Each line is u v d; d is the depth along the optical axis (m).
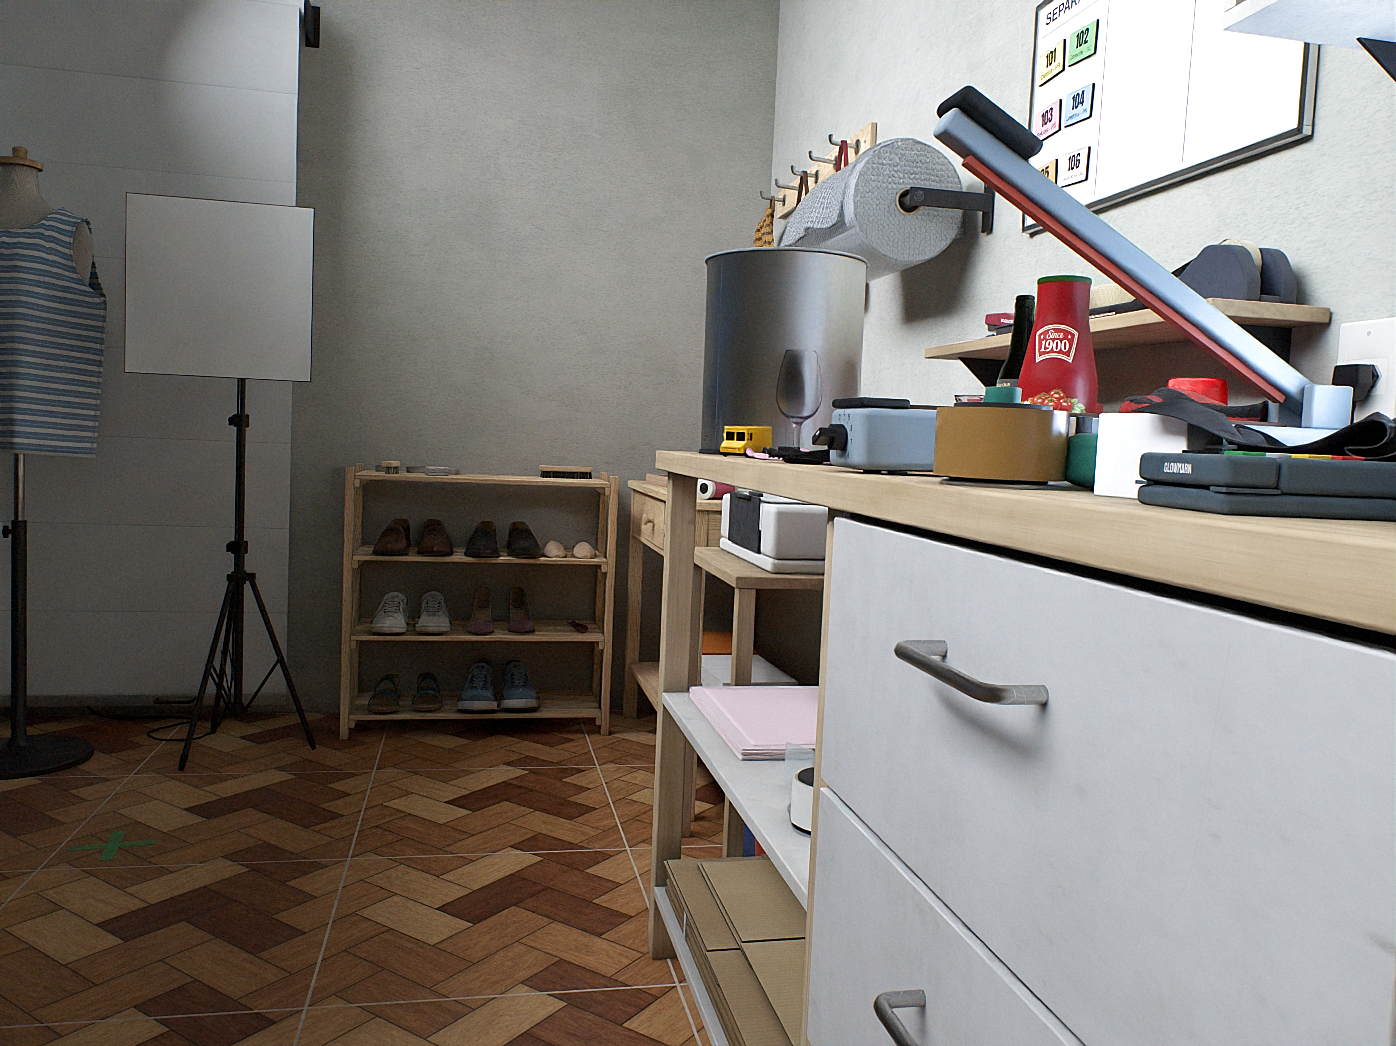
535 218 3.346
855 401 0.926
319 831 2.362
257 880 2.098
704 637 3.261
